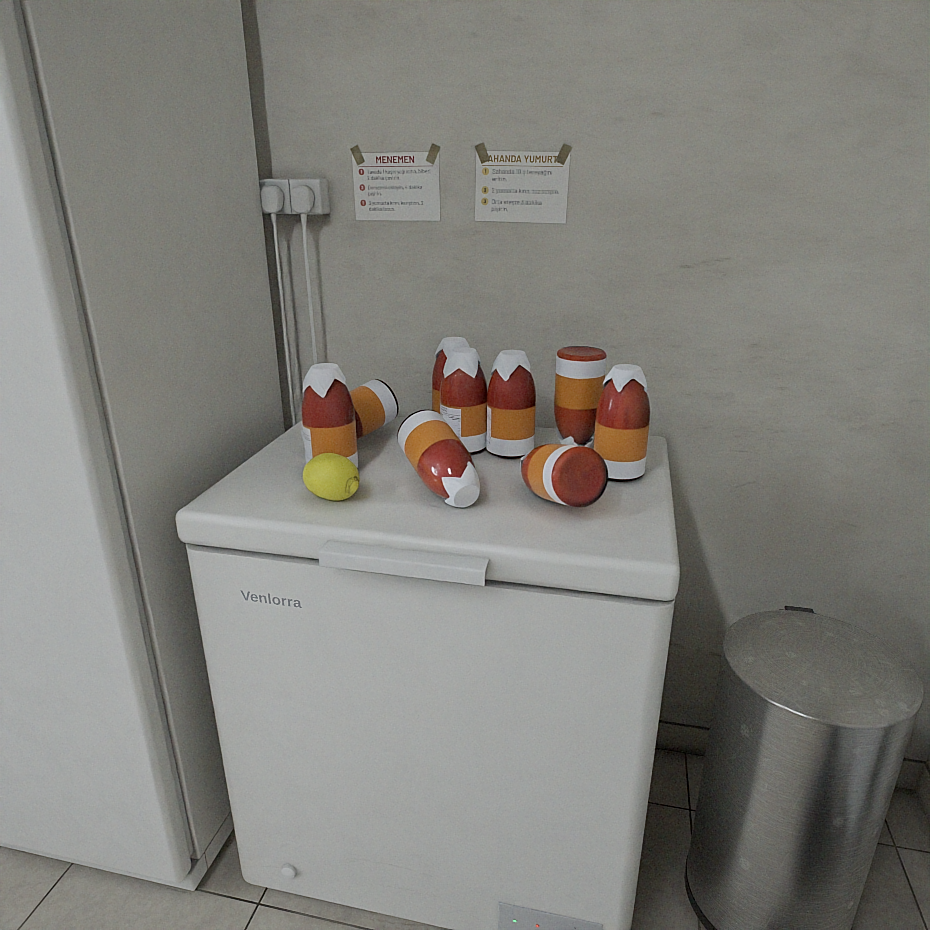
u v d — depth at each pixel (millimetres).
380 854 1266
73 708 1212
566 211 1352
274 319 1571
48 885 1427
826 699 1085
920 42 1137
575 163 1317
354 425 1185
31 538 1085
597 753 1071
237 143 1307
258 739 1226
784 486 1455
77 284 968
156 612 1188
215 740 1411
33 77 870
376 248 1461
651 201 1312
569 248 1375
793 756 1104
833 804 1111
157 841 1298
